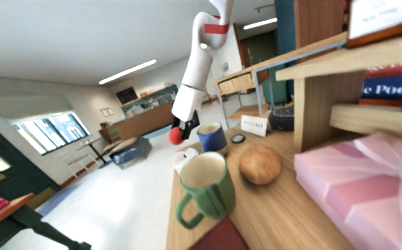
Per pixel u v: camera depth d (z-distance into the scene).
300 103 0.180
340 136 0.217
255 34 5.536
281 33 1.778
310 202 0.140
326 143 0.216
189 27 2.974
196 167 0.199
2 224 0.426
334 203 0.103
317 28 1.208
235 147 0.326
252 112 1.230
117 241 0.817
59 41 1.746
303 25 1.229
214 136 0.272
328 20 1.149
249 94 4.470
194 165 0.196
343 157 0.124
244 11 3.063
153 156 2.145
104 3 1.481
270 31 5.765
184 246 0.145
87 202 1.440
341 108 0.178
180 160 0.248
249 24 4.080
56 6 1.250
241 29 4.324
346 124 0.179
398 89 0.175
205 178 0.217
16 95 1.990
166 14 2.186
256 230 0.135
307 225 0.120
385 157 0.097
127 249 0.741
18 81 2.088
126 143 2.115
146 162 2.004
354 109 0.161
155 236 0.773
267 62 0.757
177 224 0.177
